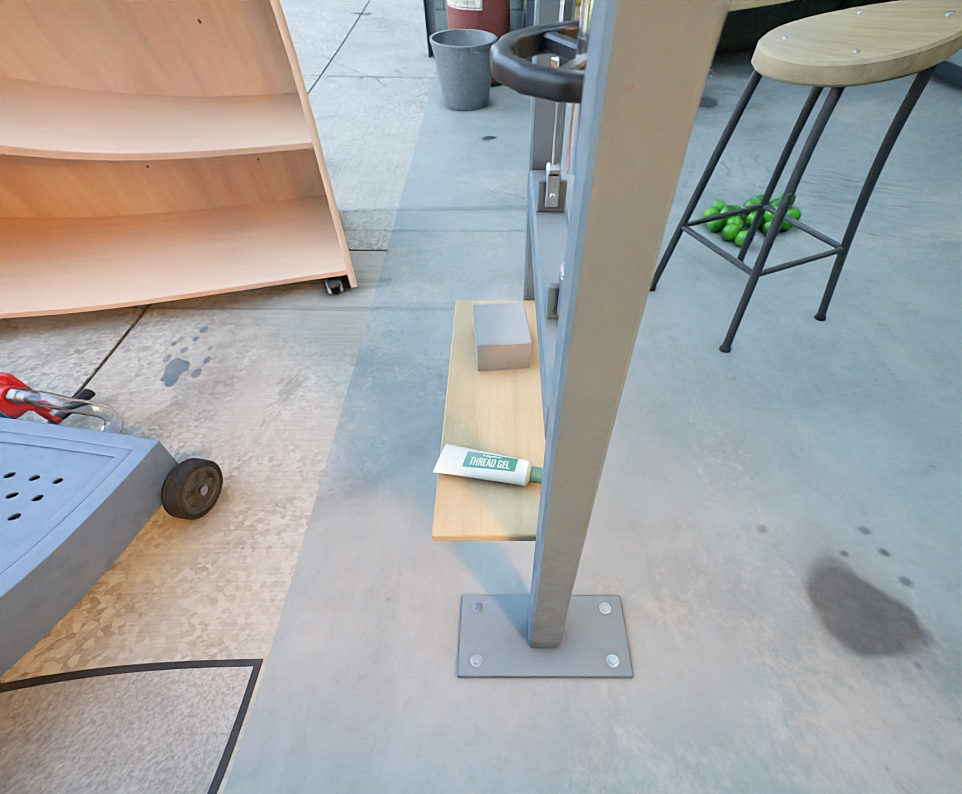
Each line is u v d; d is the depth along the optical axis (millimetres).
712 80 2995
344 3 4193
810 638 912
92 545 884
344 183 2137
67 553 848
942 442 1209
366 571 993
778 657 890
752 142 2404
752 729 821
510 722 823
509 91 2913
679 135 267
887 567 1002
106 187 1679
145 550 1026
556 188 730
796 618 935
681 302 1581
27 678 889
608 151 273
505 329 898
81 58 1455
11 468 942
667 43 239
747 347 1437
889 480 1137
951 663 898
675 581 980
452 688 856
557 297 568
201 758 801
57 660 902
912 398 1303
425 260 1745
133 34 1433
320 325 1507
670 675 870
